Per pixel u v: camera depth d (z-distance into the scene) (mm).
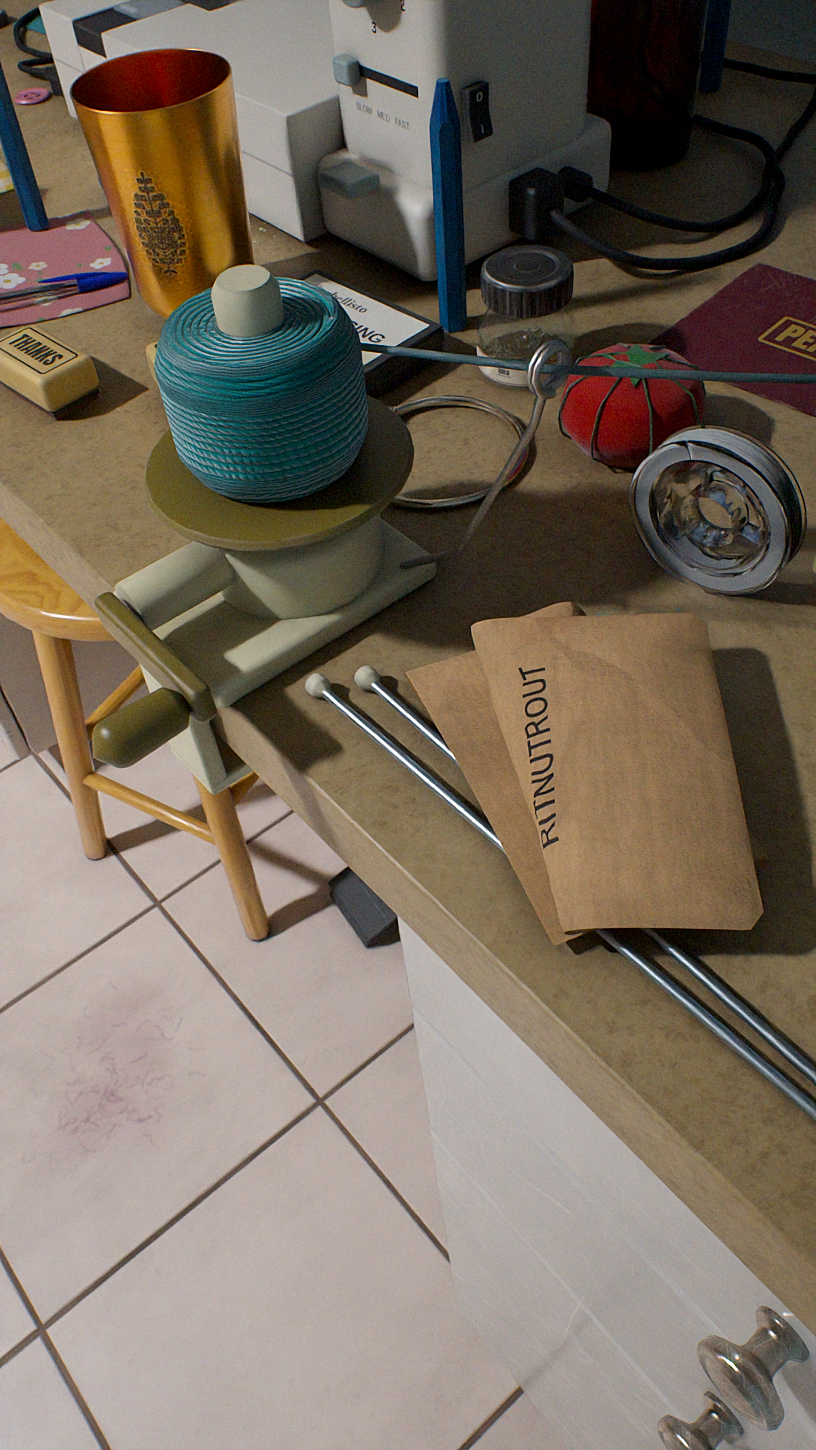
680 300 589
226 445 376
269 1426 931
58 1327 993
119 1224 1046
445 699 410
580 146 618
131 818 1358
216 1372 960
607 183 649
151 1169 1077
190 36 688
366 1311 982
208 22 702
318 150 622
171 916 1264
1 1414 953
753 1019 322
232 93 538
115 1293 1007
